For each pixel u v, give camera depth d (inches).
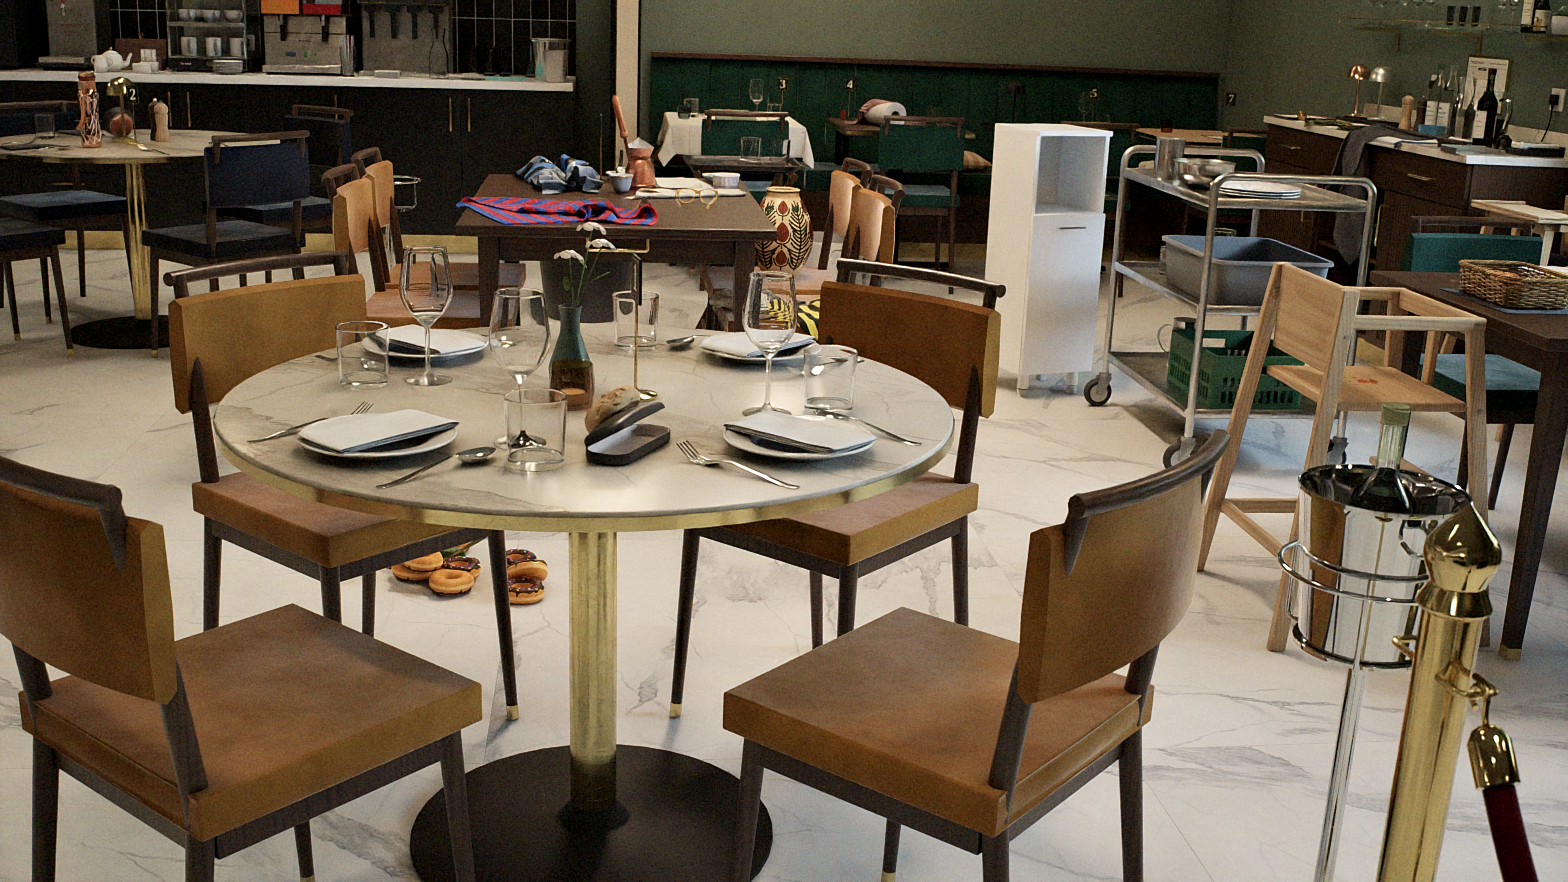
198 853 68.18
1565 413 127.73
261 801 69.34
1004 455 190.66
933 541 113.79
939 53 344.47
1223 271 182.07
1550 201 219.75
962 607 119.26
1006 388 224.25
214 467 109.26
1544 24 222.57
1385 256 240.84
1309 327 136.56
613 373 99.17
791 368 99.25
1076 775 76.62
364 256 313.08
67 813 100.45
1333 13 299.65
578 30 333.98
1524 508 131.28
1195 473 70.61
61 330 238.47
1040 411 212.18
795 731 76.73
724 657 129.23
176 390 108.20
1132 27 347.85
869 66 342.02
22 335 234.24
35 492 62.93
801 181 327.58
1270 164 283.26
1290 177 176.43
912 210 292.44
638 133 308.65
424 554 107.61
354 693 77.67
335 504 74.86
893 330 119.82
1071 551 66.26
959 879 97.49
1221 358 186.00
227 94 303.90
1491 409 153.53
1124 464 188.82
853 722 76.79
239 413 86.78
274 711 75.35
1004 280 218.64
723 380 98.45
